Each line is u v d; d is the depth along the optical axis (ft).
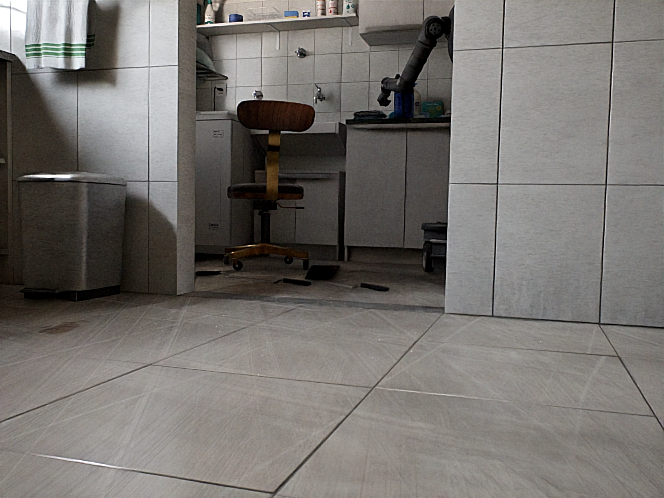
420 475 2.456
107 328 5.306
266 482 2.361
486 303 6.390
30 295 6.916
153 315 5.997
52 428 2.888
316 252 13.576
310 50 14.840
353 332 5.368
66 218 6.660
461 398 3.502
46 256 6.778
